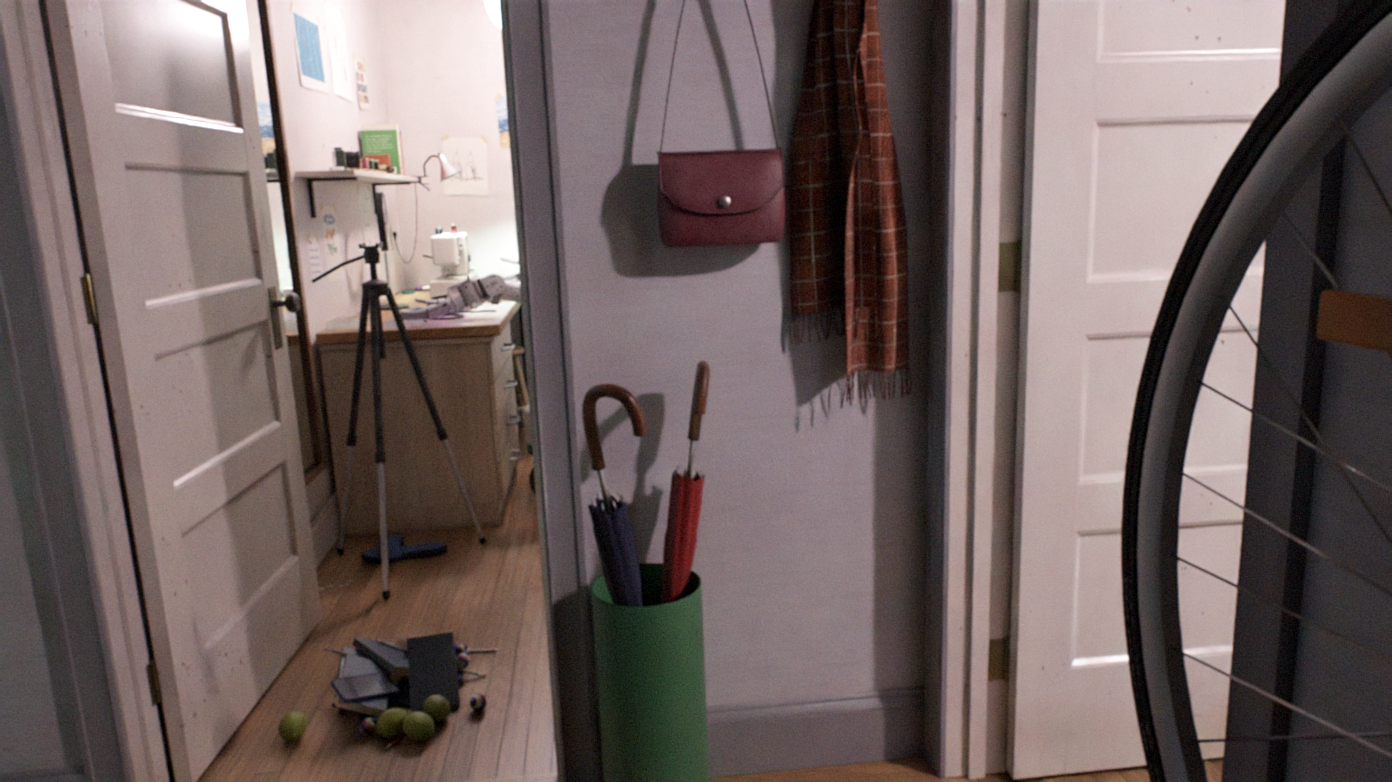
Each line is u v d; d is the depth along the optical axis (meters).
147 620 2.024
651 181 1.695
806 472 1.837
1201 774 0.584
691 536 1.732
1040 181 1.635
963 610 1.827
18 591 1.709
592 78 1.650
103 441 1.736
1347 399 0.811
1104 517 1.775
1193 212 1.689
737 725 1.910
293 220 3.077
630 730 1.667
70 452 1.661
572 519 1.787
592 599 1.693
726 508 1.833
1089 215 1.657
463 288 3.423
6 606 1.712
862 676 1.937
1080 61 1.602
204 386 2.101
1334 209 0.808
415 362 3.046
